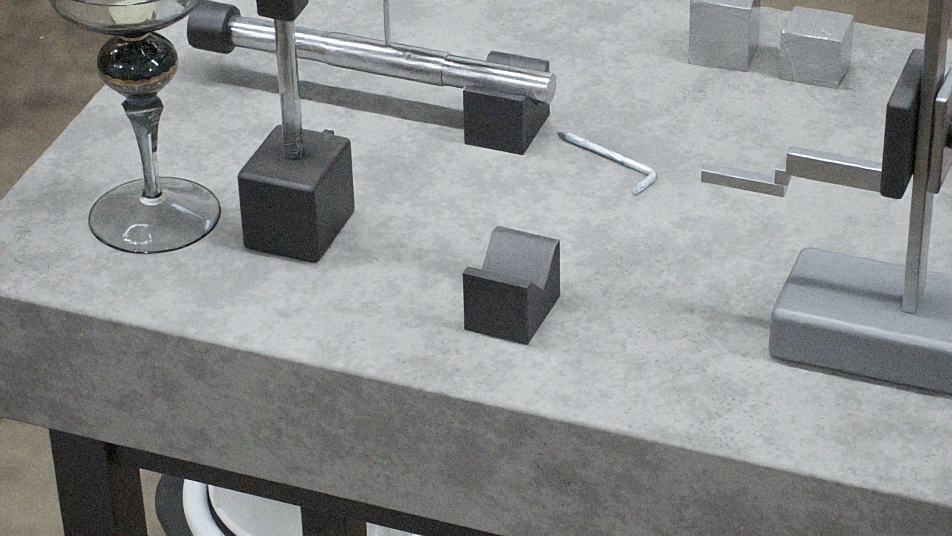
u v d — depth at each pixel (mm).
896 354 1507
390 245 1640
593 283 1605
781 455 1476
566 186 1686
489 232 1648
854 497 1464
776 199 1670
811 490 1472
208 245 1643
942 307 1521
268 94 1778
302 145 1615
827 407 1508
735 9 1762
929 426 1493
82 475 1736
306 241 1616
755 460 1475
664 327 1569
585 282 1606
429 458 1561
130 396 1620
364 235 1648
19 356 1635
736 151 1713
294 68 1581
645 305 1586
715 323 1571
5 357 1640
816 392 1519
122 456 1724
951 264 1613
